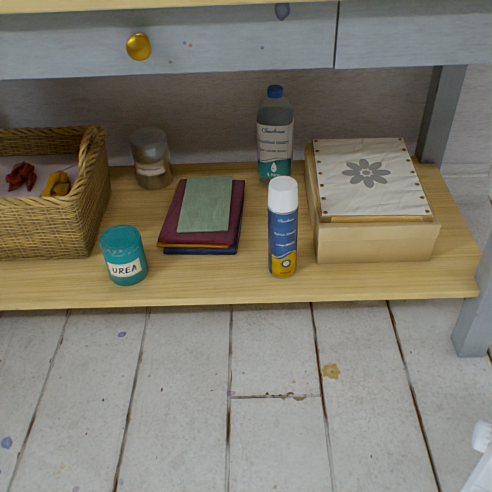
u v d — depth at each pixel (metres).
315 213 1.021
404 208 0.984
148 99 1.292
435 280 0.997
